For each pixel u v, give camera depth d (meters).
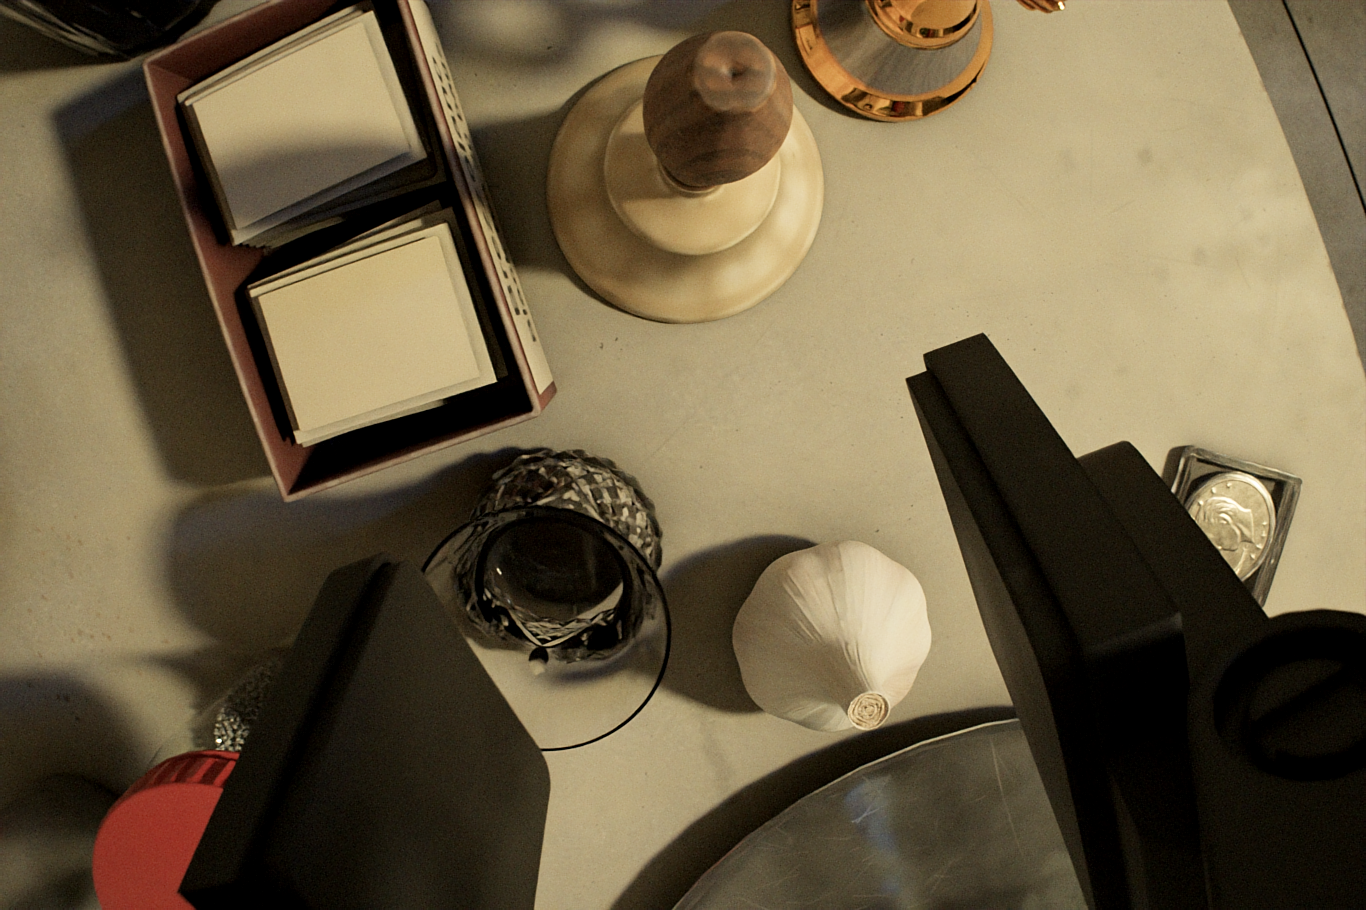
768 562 0.317
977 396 0.068
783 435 0.310
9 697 0.318
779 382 0.307
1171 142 0.296
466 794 0.081
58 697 0.318
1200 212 0.301
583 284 0.300
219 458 0.305
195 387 0.301
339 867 0.061
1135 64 0.291
